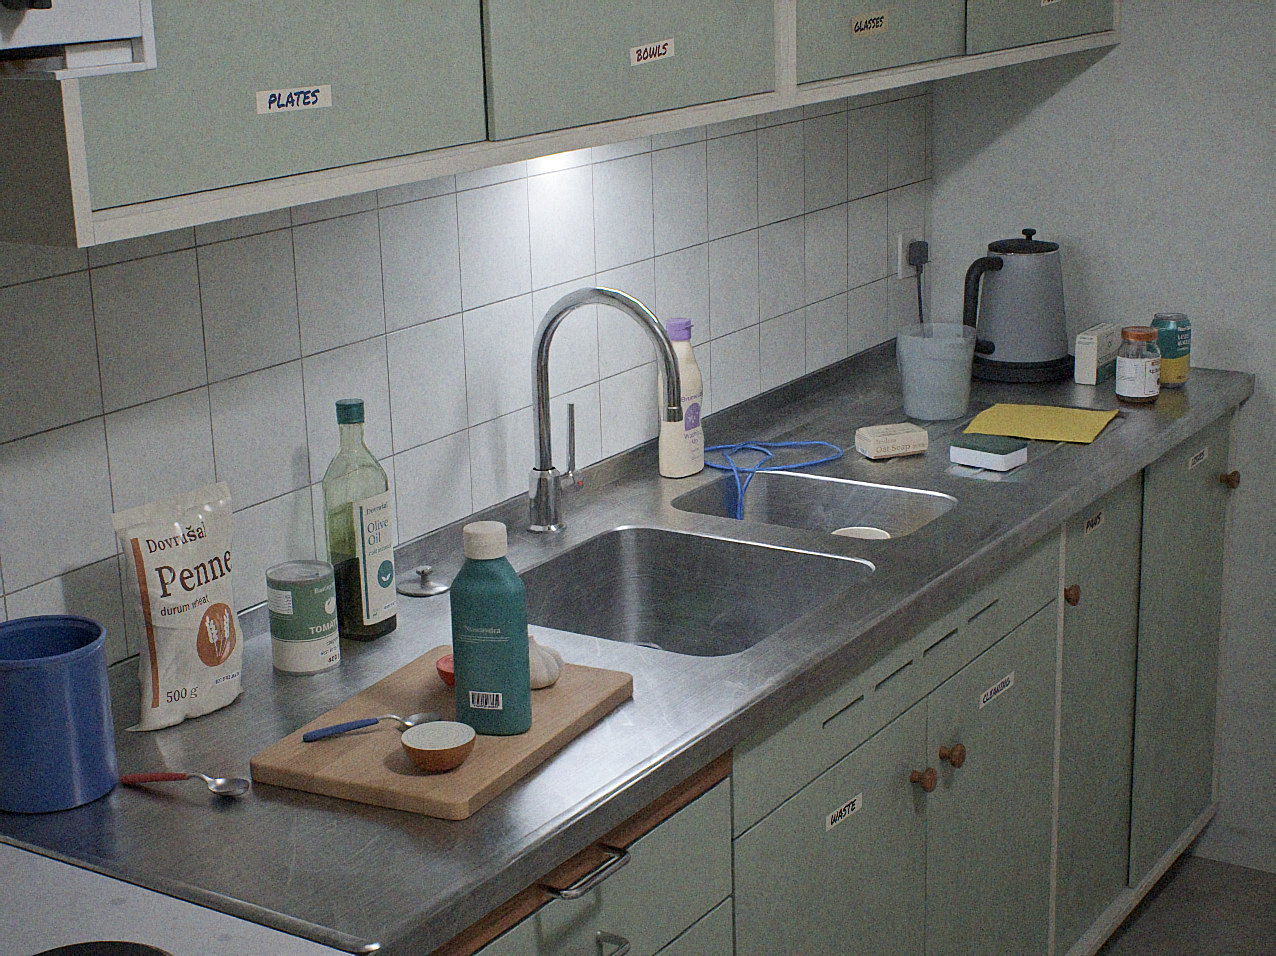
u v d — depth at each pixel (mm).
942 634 2558
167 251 2163
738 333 3192
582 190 2789
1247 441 3511
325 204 2360
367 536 2286
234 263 2248
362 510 2276
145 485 2177
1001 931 2857
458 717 2006
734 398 3206
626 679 2130
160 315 2166
